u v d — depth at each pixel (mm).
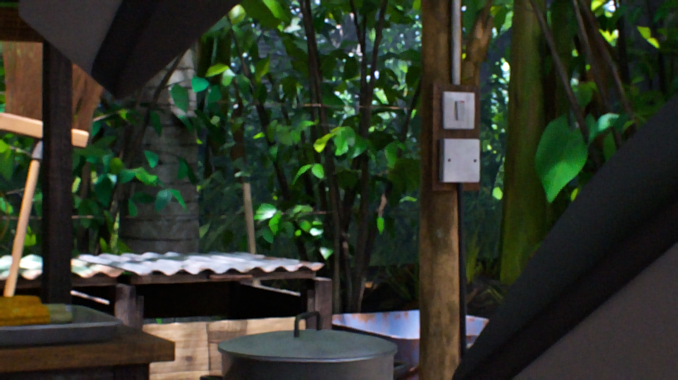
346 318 4765
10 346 1801
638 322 62
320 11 6023
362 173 5572
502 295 5895
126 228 5664
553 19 6407
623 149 83
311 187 6605
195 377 3997
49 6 70
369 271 6978
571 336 65
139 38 68
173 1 69
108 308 3970
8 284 3532
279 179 6464
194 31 79
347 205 6275
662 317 61
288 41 9997
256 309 4567
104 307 4001
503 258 6056
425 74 2771
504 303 78
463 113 2727
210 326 4016
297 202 6447
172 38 75
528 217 6019
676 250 59
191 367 3991
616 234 62
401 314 4870
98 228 5751
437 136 2721
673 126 72
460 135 2746
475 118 2762
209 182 8378
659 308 61
